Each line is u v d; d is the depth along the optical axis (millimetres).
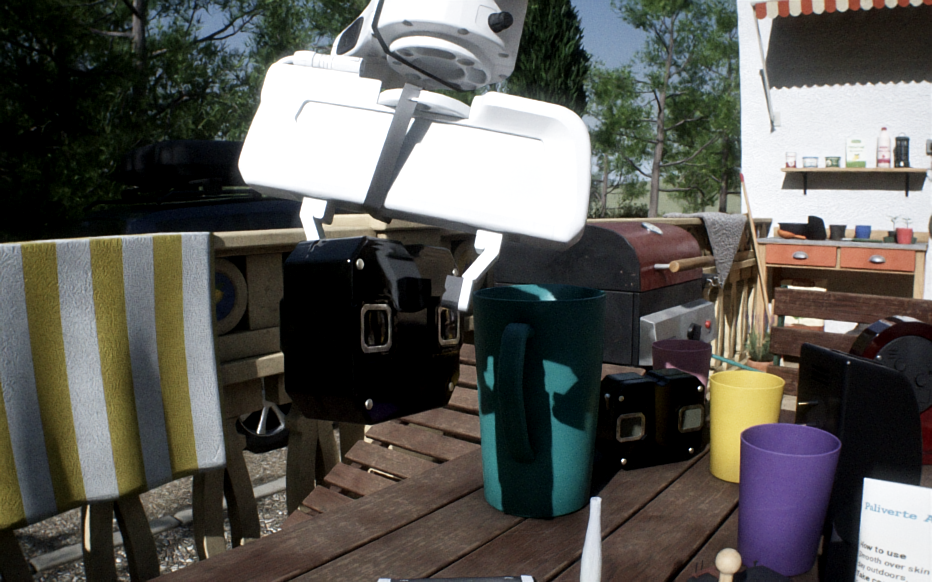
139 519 1248
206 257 1270
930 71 3621
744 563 469
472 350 1668
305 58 391
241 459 1432
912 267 3477
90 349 1100
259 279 1427
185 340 1254
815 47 4078
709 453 715
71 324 1075
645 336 1514
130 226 3405
